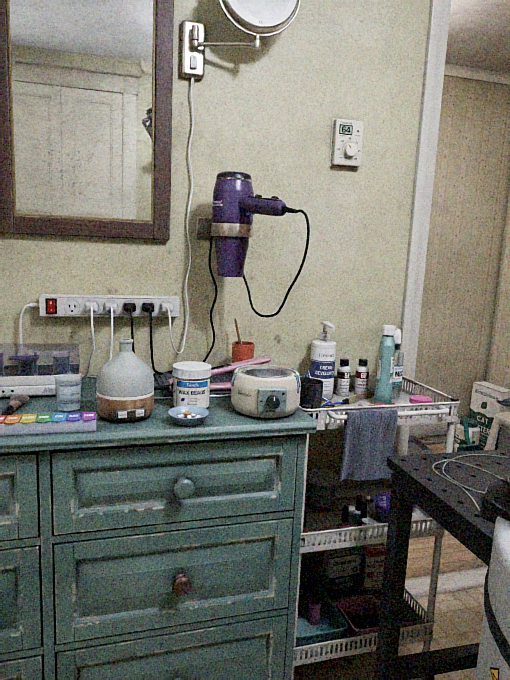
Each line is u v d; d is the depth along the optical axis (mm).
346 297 1616
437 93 1569
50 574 1051
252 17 1286
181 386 1152
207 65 1388
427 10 1528
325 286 1591
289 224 1526
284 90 1455
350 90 1507
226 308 1517
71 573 1060
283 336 1581
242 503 1139
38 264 1358
